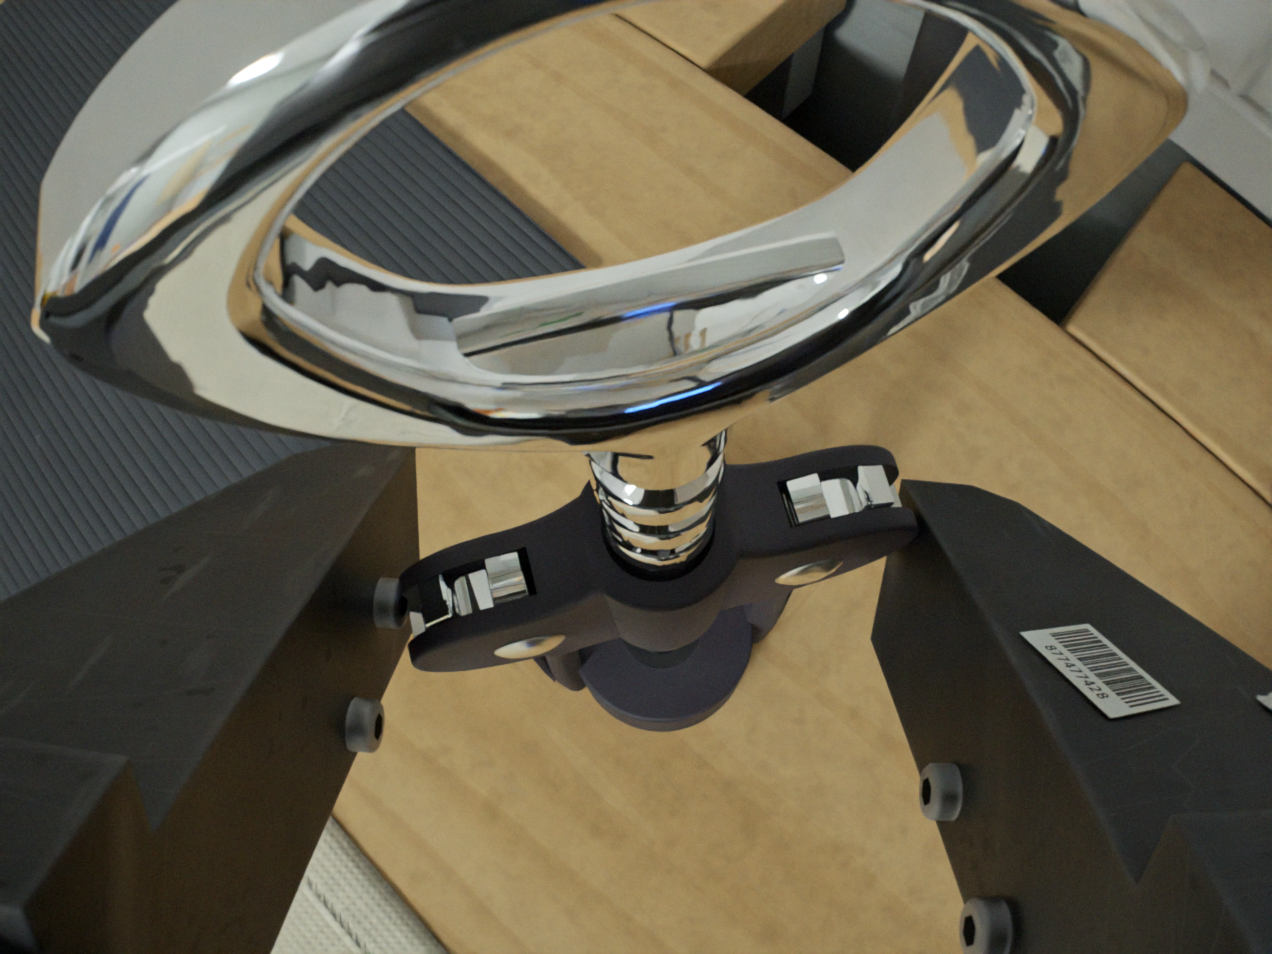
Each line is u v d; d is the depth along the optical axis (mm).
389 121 231
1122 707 71
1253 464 204
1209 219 225
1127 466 204
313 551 88
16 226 225
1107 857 57
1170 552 198
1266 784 62
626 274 50
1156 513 200
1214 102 211
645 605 90
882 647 121
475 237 219
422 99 238
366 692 100
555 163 230
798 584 112
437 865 180
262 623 76
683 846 181
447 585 98
